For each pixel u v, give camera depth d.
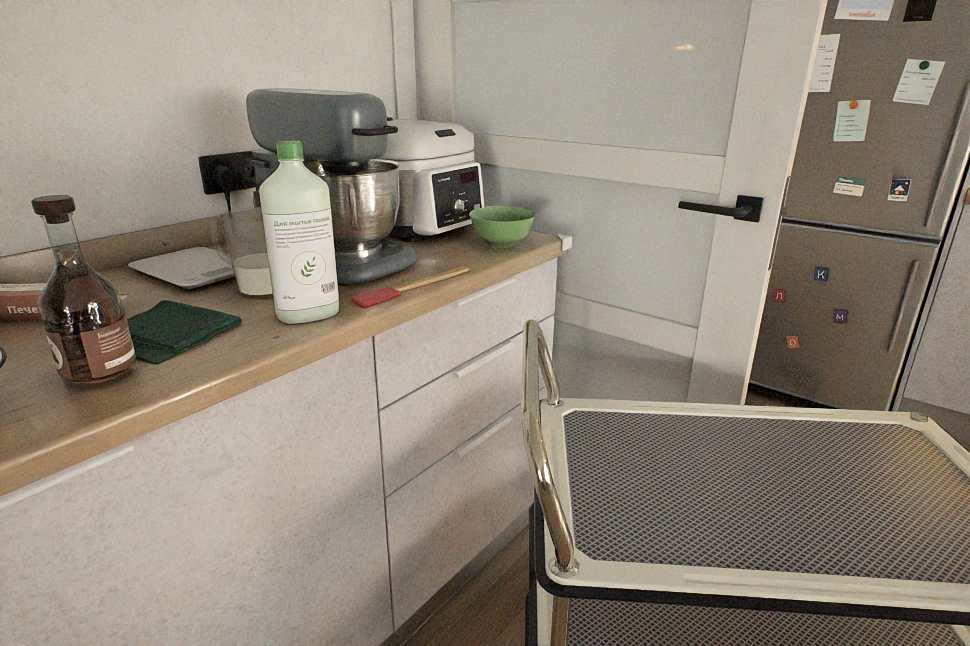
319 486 1.055
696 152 1.368
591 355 1.712
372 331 1.031
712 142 1.341
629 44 1.386
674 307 1.514
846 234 2.148
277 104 1.143
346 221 1.127
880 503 0.970
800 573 0.832
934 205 1.928
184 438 0.833
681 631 1.054
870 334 2.198
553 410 1.205
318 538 1.086
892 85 1.947
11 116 1.071
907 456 1.084
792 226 2.244
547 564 0.842
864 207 2.091
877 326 2.177
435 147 1.373
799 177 2.182
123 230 1.254
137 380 0.815
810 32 1.158
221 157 1.366
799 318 2.327
